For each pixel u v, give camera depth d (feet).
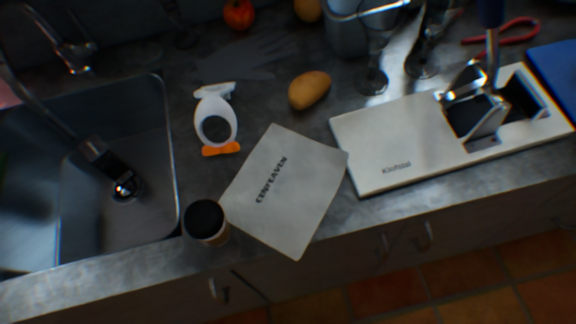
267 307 4.797
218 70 2.773
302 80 2.423
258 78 2.695
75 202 3.177
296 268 2.857
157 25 2.953
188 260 2.168
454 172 2.224
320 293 4.793
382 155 2.233
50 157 3.243
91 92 2.895
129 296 2.225
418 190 2.199
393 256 3.400
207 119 2.601
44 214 2.976
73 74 2.939
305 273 3.124
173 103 2.698
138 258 2.208
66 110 2.993
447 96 2.005
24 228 2.732
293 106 2.458
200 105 2.336
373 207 2.184
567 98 2.314
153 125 3.375
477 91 1.988
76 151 3.410
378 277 4.800
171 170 3.211
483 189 2.158
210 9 2.937
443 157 2.183
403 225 2.446
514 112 2.250
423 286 4.699
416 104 2.364
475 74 2.019
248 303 3.839
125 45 3.018
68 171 3.326
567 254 4.674
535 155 2.214
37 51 2.910
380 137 2.288
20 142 2.946
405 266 4.152
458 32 2.691
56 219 3.096
